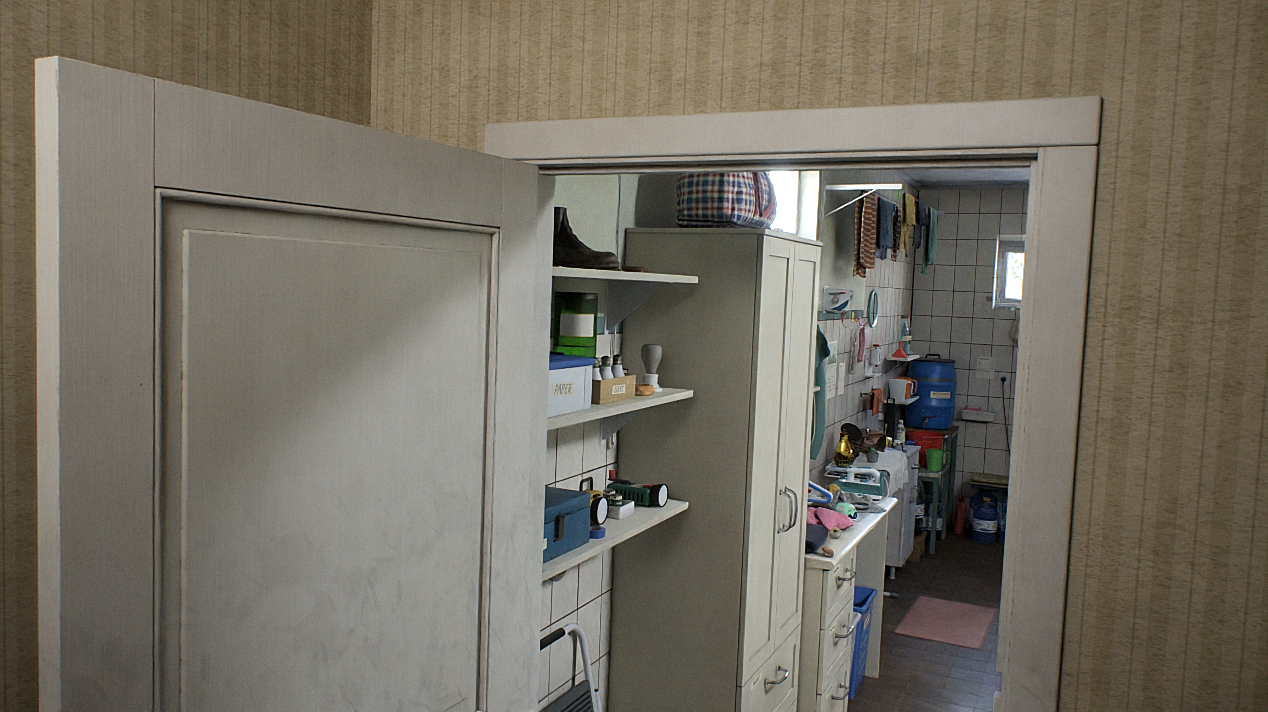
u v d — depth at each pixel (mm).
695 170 1667
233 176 1174
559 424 2128
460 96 1825
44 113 993
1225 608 1320
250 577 1246
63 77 985
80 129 1004
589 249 2387
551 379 2131
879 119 1476
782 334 3063
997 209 7494
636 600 3040
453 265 1561
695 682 2965
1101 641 1389
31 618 1362
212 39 1572
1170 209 1325
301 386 1299
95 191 1023
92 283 1027
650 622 3022
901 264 7299
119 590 1079
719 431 2890
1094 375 1376
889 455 5804
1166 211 1327
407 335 1477
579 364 2235
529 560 1869
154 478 1110
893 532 6212
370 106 1920
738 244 2836
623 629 3065
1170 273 1329
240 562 1231
